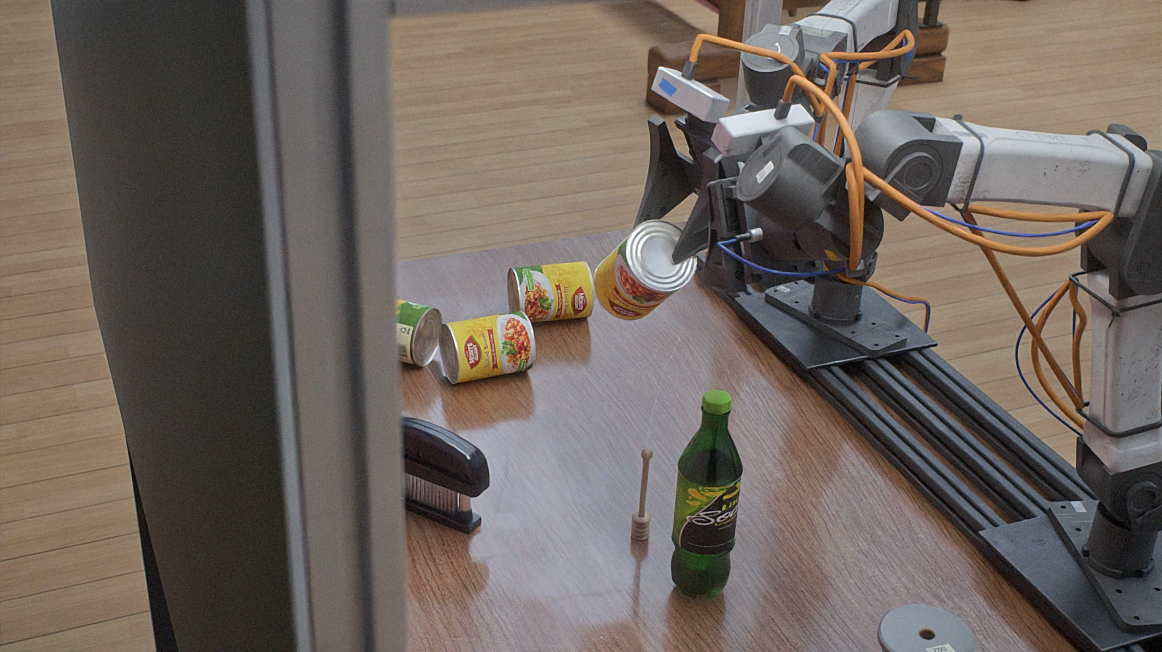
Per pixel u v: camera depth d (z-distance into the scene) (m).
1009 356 3.721
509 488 1.612
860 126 1.194
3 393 3.389
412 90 5.288
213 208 0.596
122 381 1.541
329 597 0.567
